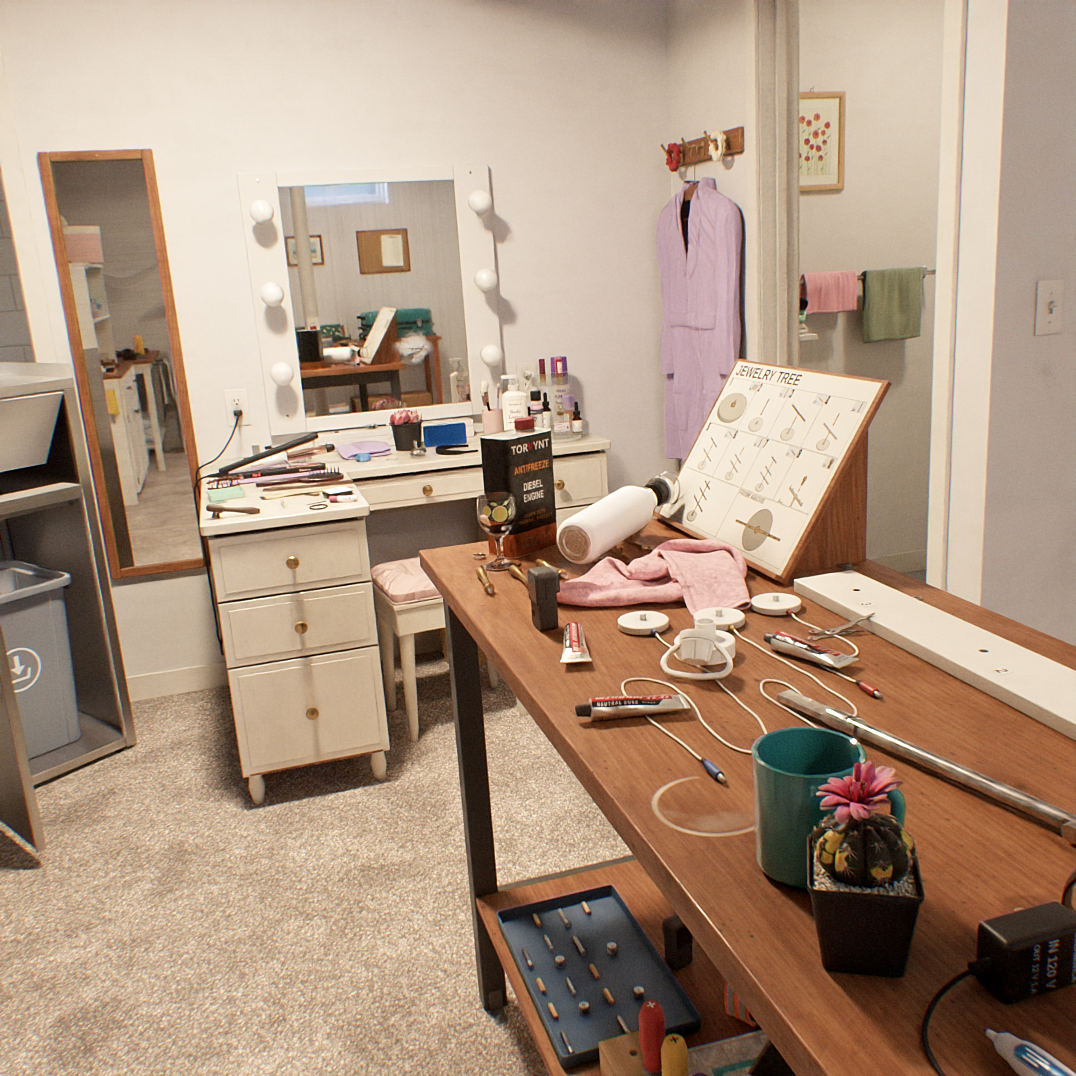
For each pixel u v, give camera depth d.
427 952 2.085
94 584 3.027
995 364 2.226
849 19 3.657
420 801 2.676
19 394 2.717
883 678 1.124
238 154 3.173
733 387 1.801
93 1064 1.842
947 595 1.369
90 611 3.081
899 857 0.653
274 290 3.152
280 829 2.584
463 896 2.263
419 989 1.980
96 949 2.161
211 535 2.508
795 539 1.461
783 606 1.334
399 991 1.978
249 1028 1.906
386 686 3.205
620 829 0.899
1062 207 2.188
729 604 1.364
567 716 1.080
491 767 2.832
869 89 3.738
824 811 0.739
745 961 0.693
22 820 2.498
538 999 1.578
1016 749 0.952
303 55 3.165
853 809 0.652
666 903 1.794
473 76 3.325
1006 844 0.806
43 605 2.921
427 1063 1.795
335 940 2.141
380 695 2.707
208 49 3.085
